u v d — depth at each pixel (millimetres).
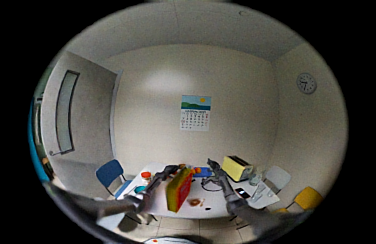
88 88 572
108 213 118
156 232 397
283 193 532
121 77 949
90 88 599
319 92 239
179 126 1039
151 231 398
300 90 492
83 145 620
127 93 988
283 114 880
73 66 230
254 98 960
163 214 351
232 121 1015
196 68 923
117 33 341
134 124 1049
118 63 903
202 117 1015
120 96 995
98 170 569
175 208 367
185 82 958
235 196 381
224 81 942
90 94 631
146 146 1089
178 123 1034
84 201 79
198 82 954
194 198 535
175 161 1110
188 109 1005
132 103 1008
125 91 983
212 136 1048
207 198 534
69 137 447
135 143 1087
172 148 1082
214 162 789
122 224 370
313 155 356
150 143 1081
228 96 971
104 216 93
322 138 275
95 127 806
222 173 609
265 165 1103
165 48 867
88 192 472
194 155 1090
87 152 667
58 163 241
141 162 1130
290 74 570
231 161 850
